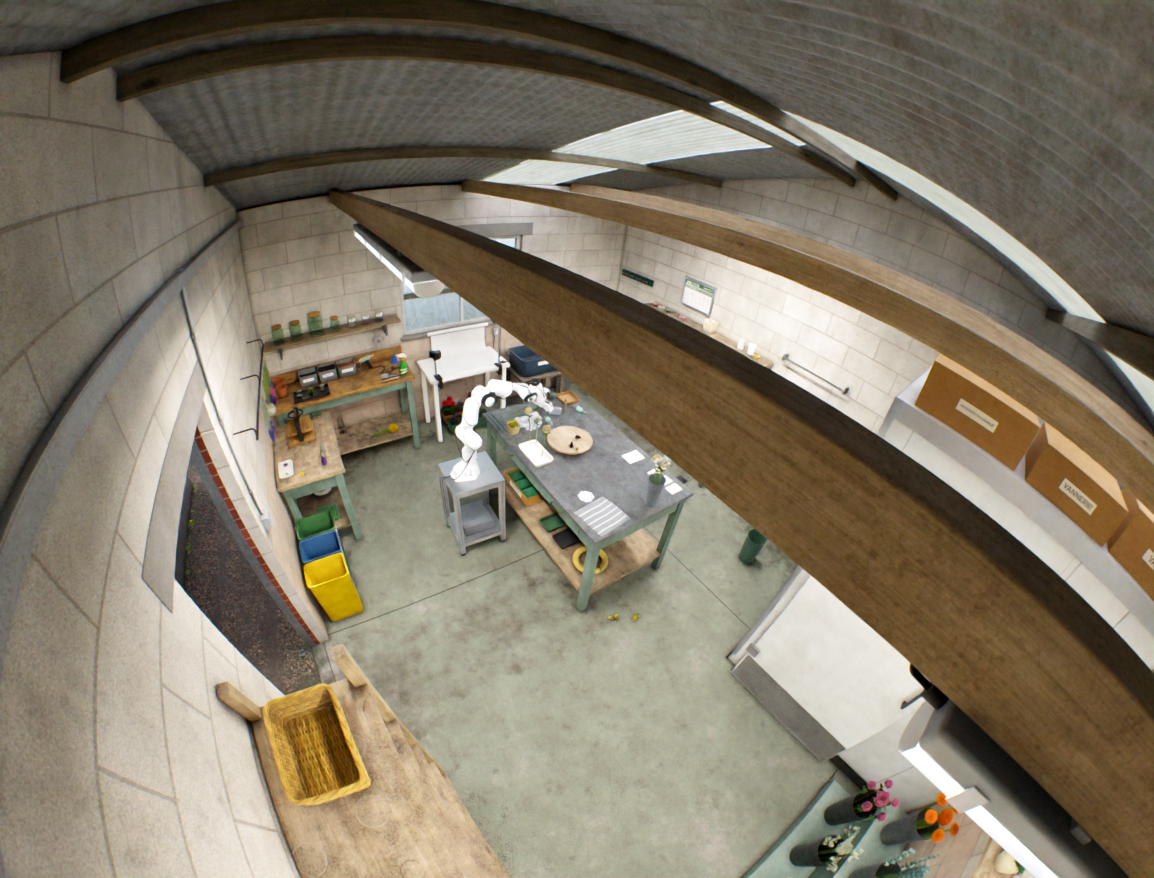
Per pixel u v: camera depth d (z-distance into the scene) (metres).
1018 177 0.355
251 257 2.848
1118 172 0.107
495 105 1.674
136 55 0.296
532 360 4.788
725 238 1.645
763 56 0.595
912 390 1.580
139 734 0.341
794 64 0.554
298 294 3.306
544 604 3.106
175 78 0.528
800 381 3.728
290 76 0.913
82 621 0.328
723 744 2.242
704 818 1.823
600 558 3.261
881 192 2.290
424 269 0.988
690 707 2.476
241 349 2.412
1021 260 1.030
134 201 0.702
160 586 0.645
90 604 0.367
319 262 3.273
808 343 3.542
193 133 1.008
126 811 0.202
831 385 3.456
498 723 2.299
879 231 2.631
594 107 1.772
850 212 2.779
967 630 0.202
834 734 1.947
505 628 2.896
